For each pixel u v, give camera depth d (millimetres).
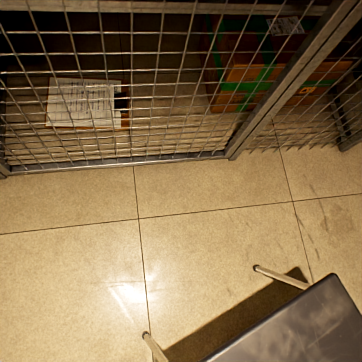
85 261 1001
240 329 1012
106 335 945
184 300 1012
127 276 1007
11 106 1123
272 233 1132
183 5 551
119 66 1248
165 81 1260
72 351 918
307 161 1251
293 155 1249
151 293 1003
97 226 1041
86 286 978
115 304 976
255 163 1210
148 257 1036
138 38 1305
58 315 941
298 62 640
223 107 1219
